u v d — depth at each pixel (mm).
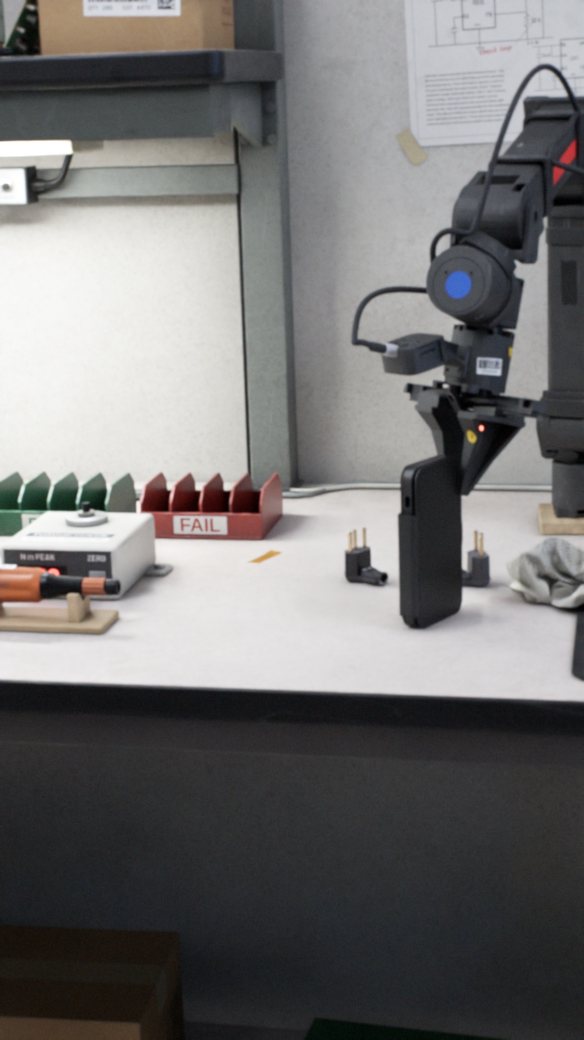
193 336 2159
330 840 2290
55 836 2371
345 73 2043
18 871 2396
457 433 1619
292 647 1542
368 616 1623
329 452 2160
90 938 2186
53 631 1603
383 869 2285
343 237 2091
